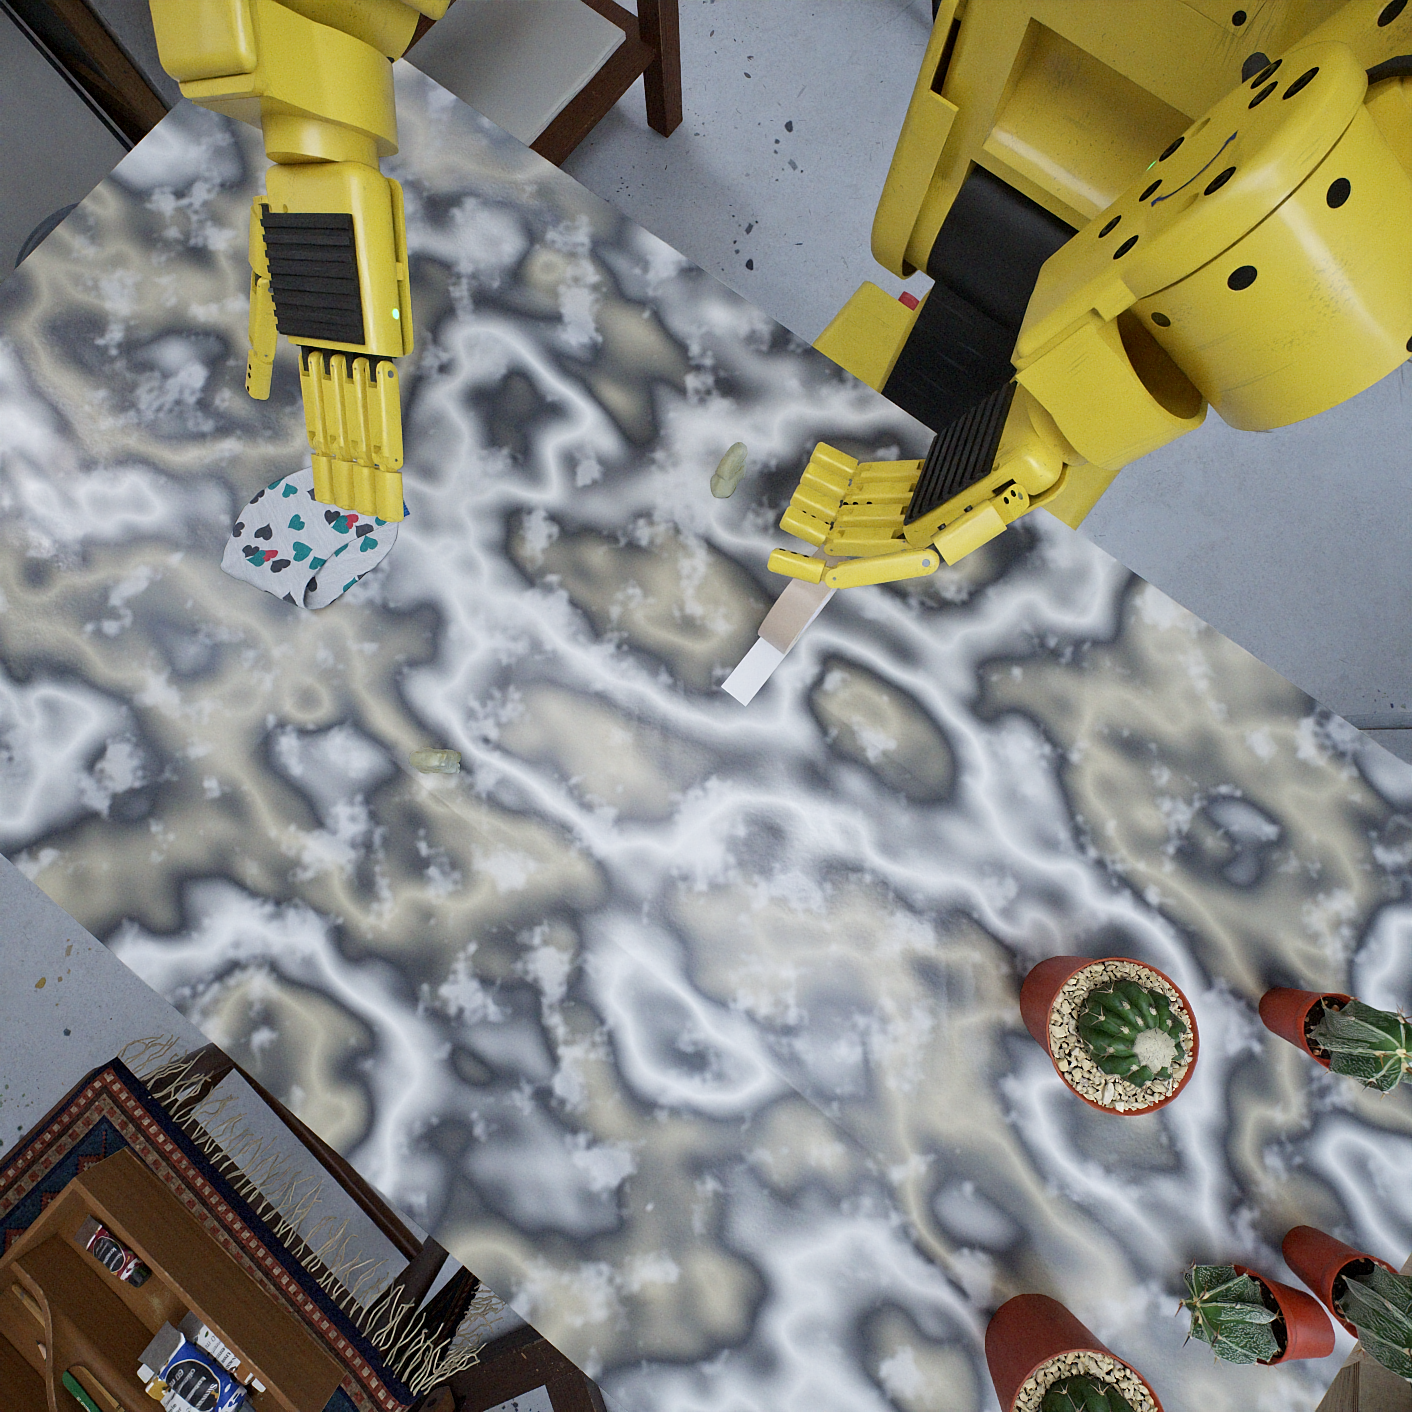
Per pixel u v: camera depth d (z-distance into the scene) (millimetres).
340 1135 531
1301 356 242
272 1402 707
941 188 478
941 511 362
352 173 329
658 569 585
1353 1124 525
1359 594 1407
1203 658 571
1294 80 214
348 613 583
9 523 596
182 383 611
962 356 582
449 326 615
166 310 620
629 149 1551
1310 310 231
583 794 562
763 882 552
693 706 570
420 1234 1273
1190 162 241
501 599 583
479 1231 522
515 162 635
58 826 563
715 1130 529
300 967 547
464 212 629
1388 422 1452
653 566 586
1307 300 229
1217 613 1404
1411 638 1394
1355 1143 523
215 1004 544
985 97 407
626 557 587
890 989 541
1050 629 575
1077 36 350
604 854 556
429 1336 861
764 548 587
